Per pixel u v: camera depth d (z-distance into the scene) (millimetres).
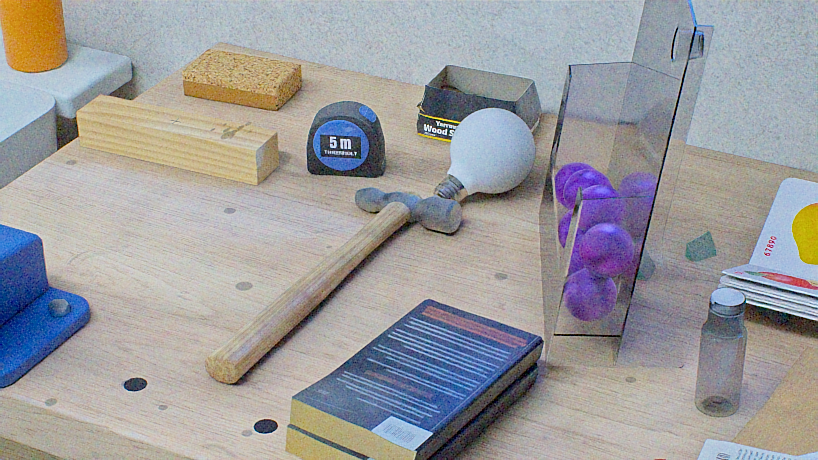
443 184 1575
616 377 1357
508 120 1574
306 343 1400
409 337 1333
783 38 1605
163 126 1653
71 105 1895
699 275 1487
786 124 1644
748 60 1632
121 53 2001
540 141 1703
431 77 1812
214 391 1344
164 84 1820
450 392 1266
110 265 1506
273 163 1650
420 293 1464
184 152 1647
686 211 1582
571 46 1715
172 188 1625
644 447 1280
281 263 1508
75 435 1328
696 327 1417
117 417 1315
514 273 1491
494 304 1449
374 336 1409
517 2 1721
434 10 1771
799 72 1613
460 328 1343
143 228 1561
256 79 1762
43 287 1435
